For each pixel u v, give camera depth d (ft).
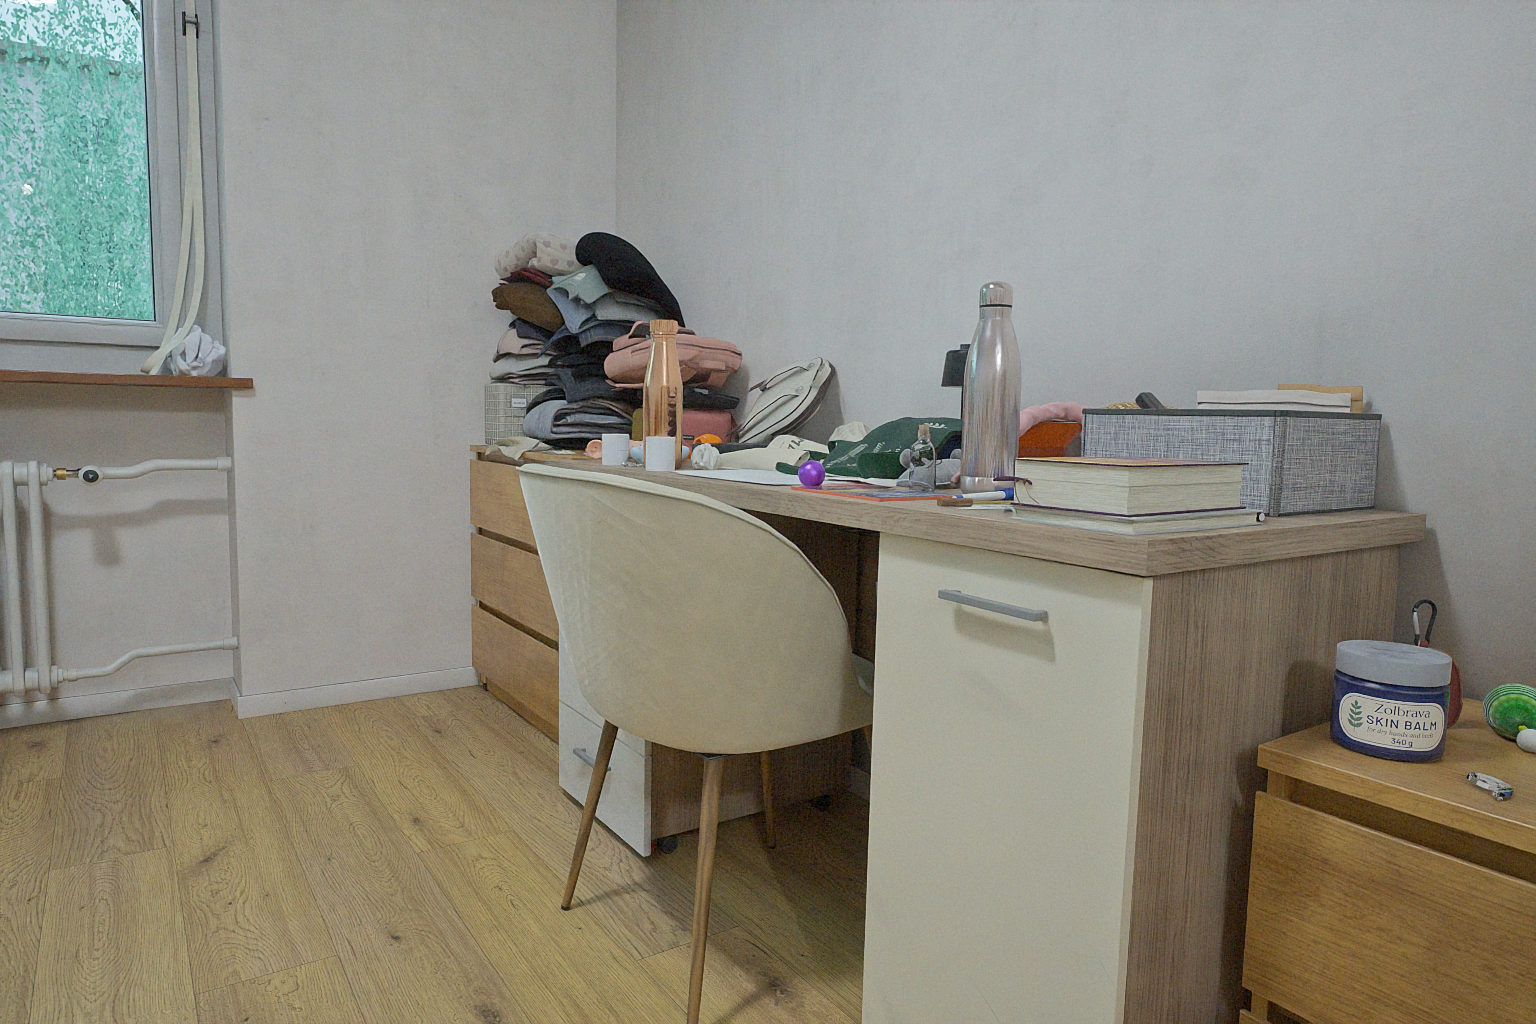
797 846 6.507
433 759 7.977
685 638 4.251
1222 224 4.853
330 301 9.037
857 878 6.073
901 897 4.073
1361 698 3.259
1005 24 5.961
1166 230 5.110
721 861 6.264
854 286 7.258
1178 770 3.289
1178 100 5.026
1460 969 2.866
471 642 10.108
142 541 8.990
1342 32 4.353
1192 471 3.314
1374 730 3.230
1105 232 5.422
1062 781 3.348
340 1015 4.594
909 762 3.999
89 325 8.454
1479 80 3.928
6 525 7.884
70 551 8.684
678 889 5.883
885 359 6.999
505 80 9.777
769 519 6.425
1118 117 5.325
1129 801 3.130
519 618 8.745
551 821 6.820
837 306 7.436
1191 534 3.136
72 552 8.693
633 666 4.421
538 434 8.948
